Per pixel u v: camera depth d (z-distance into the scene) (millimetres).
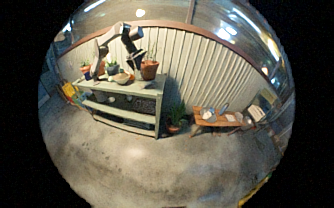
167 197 373
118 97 861
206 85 859
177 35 531
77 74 794
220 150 881
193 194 392
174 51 649
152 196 368
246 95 842
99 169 438
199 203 271
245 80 693
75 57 551
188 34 510
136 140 924
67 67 631
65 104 899
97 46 241
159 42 593
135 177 526
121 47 613
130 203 235
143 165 672
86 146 577
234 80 740
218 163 707
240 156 714
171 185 506
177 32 510
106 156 614
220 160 741
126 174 526
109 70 495
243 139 1002
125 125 937
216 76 756
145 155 783
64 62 533
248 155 675
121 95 902
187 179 569
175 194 408
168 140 1007
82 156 436
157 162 734
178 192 430
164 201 327
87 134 720
